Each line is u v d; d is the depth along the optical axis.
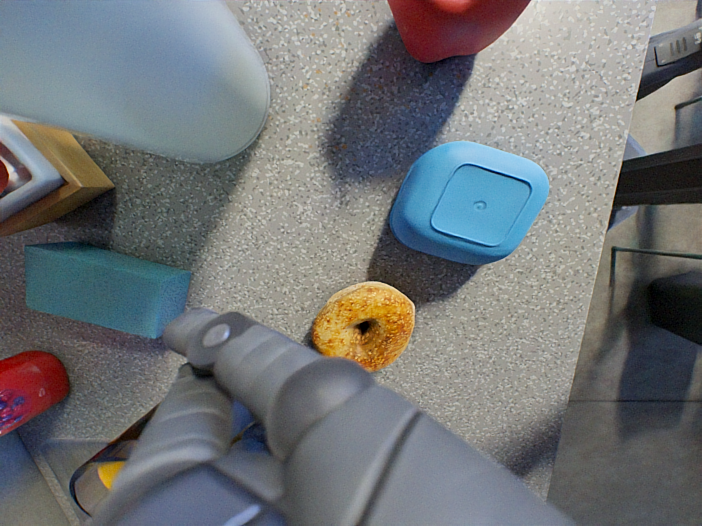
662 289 1.059
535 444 0.251
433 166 0.144
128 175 0.191
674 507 1.503
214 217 0.198
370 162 0.182
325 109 0.173
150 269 0.194
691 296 0.957
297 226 0.197
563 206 0.185
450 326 0.217
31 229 0.207
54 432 0.273
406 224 0.157
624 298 1.142
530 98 0.167
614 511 1.532
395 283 0.208
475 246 0.153
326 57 0.165
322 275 0.208
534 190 0.142
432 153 0.149
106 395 0.255
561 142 0.173
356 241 0.199
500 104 0.168
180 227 0.201
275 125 0.177
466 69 0.163
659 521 1.541
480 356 0.224
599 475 1.453
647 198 0.624
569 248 0.194
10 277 0.220
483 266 0.201
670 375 1.246
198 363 0.054
